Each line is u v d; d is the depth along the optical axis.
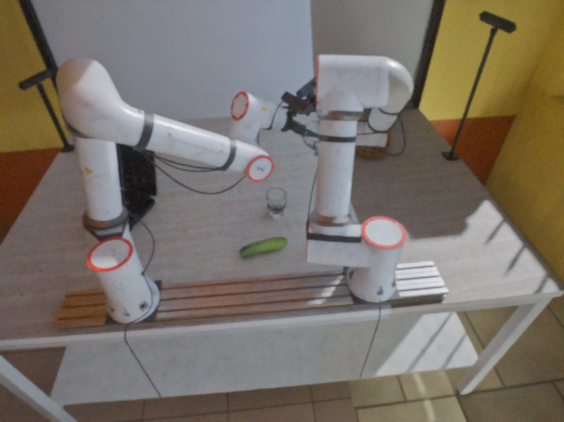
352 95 0.835
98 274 0.887
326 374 1.553
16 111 2.071
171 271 1.198
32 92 2.007
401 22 1.720
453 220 1.341
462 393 1.665
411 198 1.439
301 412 1.658
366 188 1.492
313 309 1.061
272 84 1.879
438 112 2.351
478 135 2.504
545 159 2.202
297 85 1.894
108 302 0.991
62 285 1.165
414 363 1.576
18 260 1.248
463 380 1.637
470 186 1.486
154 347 1.664
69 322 1.018
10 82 1.956
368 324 1.724
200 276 1.180
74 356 1.637
